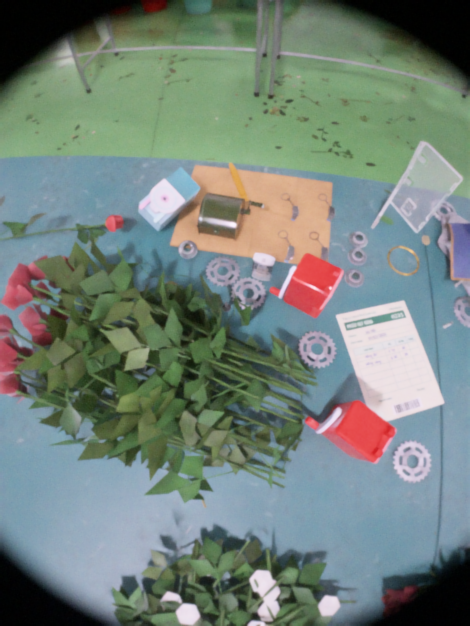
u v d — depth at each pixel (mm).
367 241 612
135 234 630
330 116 1904
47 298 497
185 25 2464
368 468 467
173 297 540
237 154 1765
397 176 1708
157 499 453
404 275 591
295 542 429
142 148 1798
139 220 643
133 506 449
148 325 395
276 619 358
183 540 431
